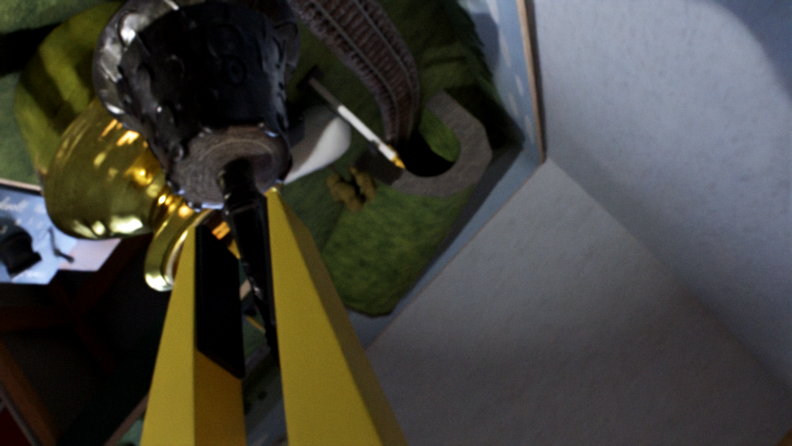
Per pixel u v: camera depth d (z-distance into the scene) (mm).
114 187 409
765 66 405
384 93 1001
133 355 1267
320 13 704
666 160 805
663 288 1525
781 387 1425
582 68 775
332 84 864
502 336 1609
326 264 1387
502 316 1613
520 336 1599
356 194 1043
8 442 1379
